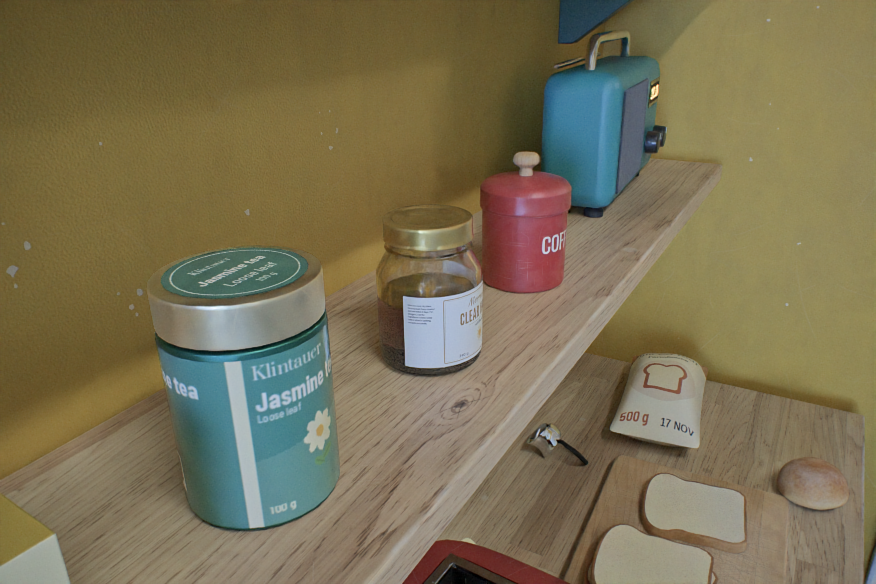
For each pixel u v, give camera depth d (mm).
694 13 1022
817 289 1069
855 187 997
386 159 623
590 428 1025
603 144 726
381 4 576
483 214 578
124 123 389
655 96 886
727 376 1189
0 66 327
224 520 318
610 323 1264
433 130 686
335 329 519
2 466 363
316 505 331
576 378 1161
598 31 1067
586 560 755
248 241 490
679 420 945
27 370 365
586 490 896
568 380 1155
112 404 415
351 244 600
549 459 958
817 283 1066
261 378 291
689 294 1172
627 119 740
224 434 298
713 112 1055
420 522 327
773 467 933
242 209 480
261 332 284
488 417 406
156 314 290
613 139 724
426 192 696
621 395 1109
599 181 741
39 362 370
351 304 562
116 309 406
